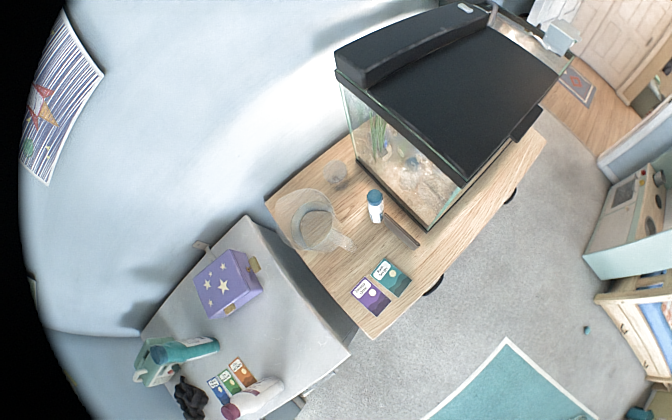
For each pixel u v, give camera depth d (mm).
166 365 264
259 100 364
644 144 1074
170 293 437
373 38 301
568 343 1061
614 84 2047
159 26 131
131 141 186
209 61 234
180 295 423
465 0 396
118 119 147
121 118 152
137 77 146
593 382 904
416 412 927
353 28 396
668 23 794
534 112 298
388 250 533
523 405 907
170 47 166
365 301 484
